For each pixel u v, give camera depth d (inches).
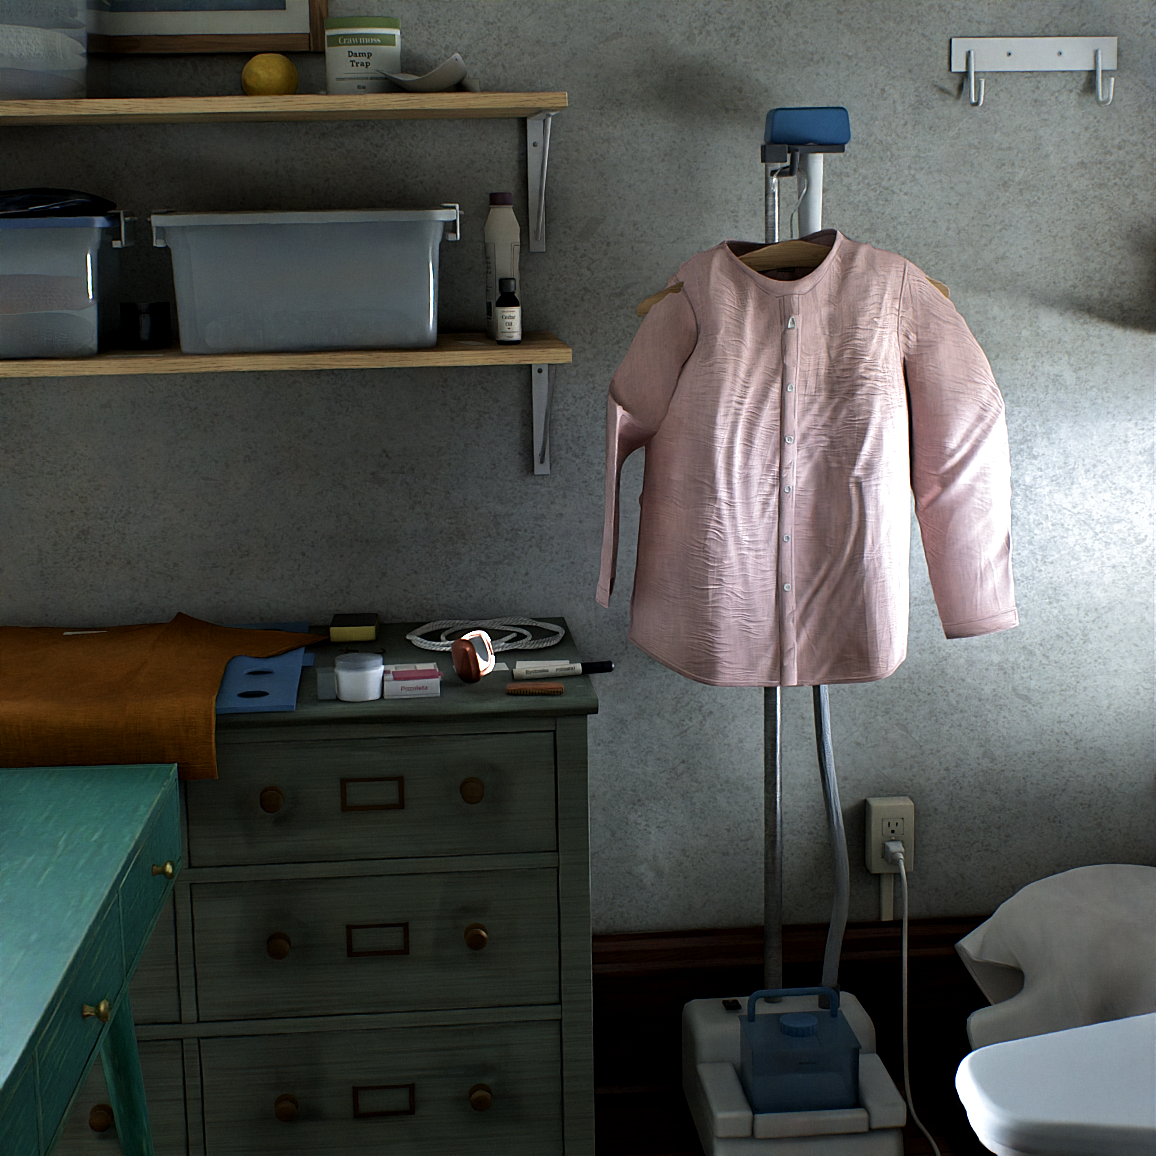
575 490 128.29
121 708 104.37
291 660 116.15
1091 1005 107.37
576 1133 112.28
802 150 119.30
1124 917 111.35
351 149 123.51
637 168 125.24
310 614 128.11
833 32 124.91
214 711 104.62
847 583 116.42
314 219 110.02
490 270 119.33
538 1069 111.48
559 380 127.02
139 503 125.98
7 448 124.69
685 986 133.73
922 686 132.52
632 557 129.35
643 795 132.08
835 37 124.97
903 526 117.50
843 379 114.67
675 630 116.29
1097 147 127.57
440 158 124.07
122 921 86.67
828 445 115.61
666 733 131.51
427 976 110.00
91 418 124.84
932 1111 131.06
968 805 134.20
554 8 123.17
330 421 126.18
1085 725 133.99
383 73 114.53
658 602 116.67
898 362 116.43
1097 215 128.30
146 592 126.95
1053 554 131.81
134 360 110.09
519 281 119.81
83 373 109.95
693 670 116.33
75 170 122.26
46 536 125.81
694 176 125.64
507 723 107.98
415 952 109.71
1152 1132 48.88
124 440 125.24
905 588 118.23
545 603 129.35
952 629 119.85
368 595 128.24
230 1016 109.39
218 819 107.50
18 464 124.91
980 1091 51.21
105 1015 77.88
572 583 129.28
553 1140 112.27
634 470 128.41
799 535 116.35
